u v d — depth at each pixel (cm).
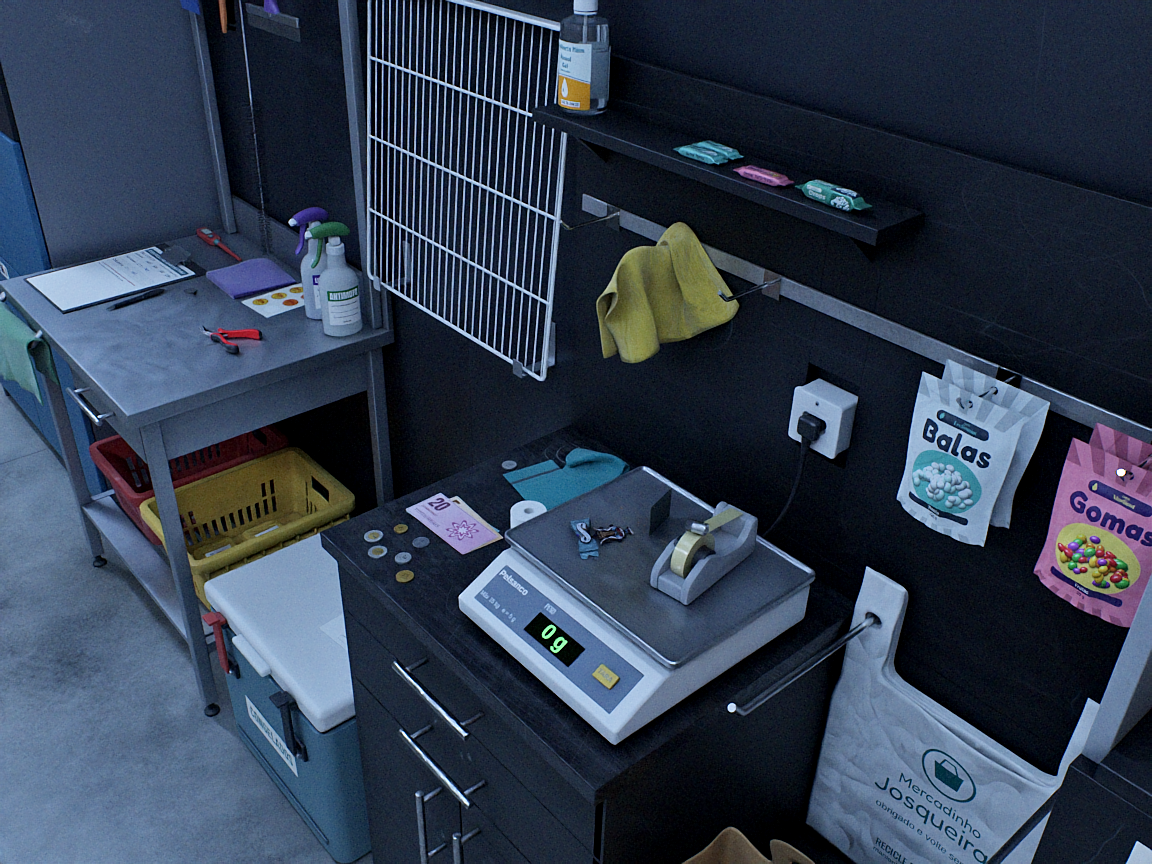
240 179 259.2
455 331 206.1
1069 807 81.5
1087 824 80.8
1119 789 77.5
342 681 189.2
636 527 143.9
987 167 110.4
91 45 235.1
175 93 251.3
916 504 119.6
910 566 136.2
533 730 125.3
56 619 263.2
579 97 143.9
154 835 211.4
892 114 118.9
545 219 167.5
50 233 245.9
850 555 143.6
